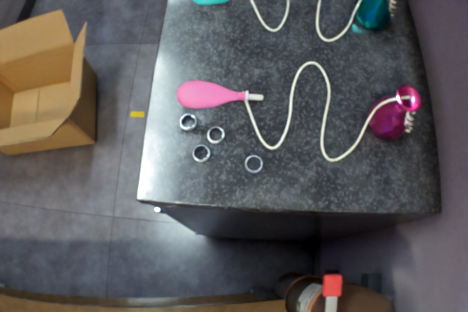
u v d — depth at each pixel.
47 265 1.305
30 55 1.273
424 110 0.515
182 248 1.330
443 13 0.450
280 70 0.534
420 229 0.535
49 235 1.342
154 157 0.497
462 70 0.415
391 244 0.648
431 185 0.480
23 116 1.485
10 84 1.437
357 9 0.552
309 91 0.524
